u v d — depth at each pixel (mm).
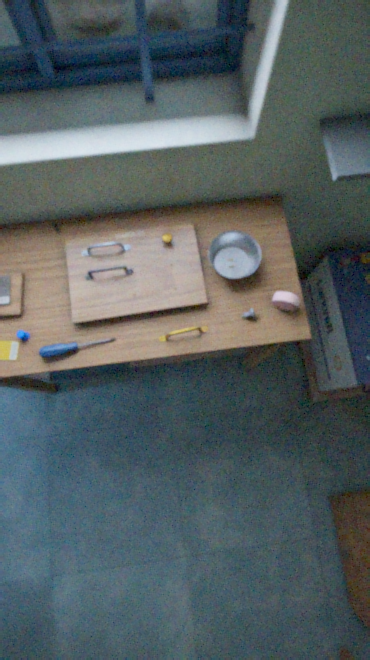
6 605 1477
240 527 1554
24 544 1531
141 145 834
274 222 1057
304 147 895
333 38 632
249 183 1009
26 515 1558
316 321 1573
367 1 580
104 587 1496
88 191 953
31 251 1028
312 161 951
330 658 1444
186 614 1476
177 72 870
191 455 1622
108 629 1461
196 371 1712
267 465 1615
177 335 974
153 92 839
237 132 845
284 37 619
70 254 995
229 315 988
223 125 849
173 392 1687
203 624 1468
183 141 837
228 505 1574
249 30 734
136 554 1526
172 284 976
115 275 981
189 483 1594
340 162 781
